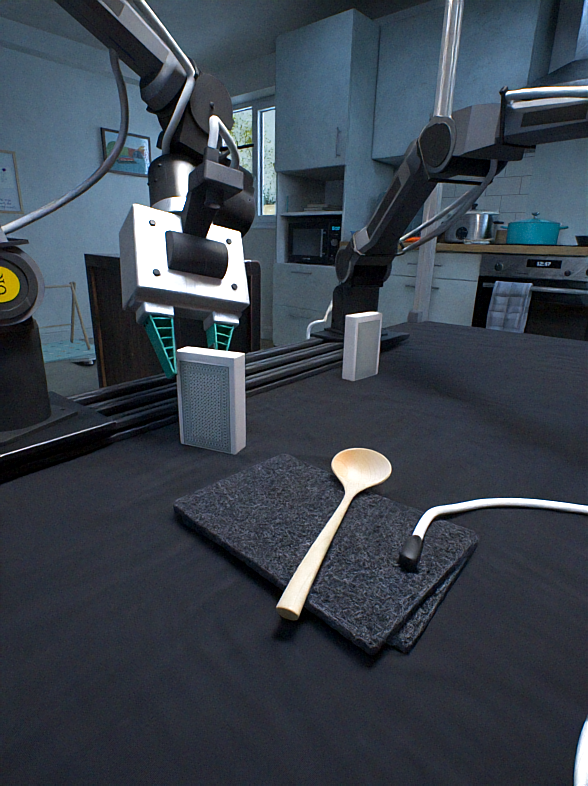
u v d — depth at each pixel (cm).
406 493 35.5
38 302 36.0
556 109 39.9
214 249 41.3
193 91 42.2
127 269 40.4
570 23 238.1
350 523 29.4
